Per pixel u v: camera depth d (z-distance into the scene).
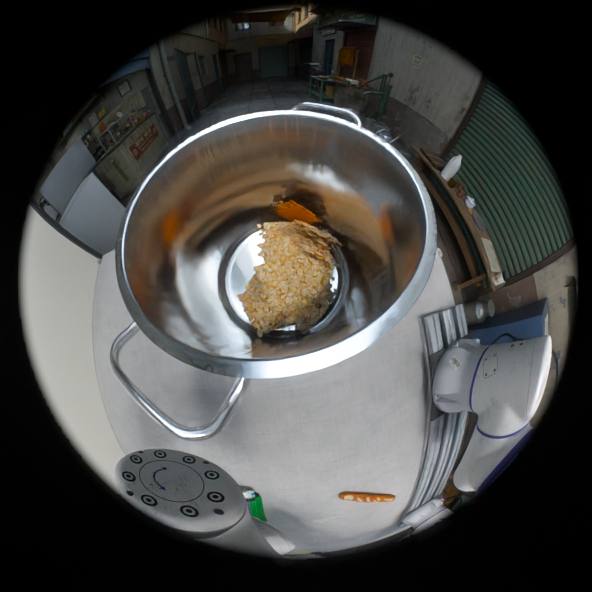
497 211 0.734
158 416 0.061
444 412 0.246
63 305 0.178
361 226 0.262
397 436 0.273
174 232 0.198
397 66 0.662
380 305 0.108
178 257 0.208
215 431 0.071
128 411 0.251
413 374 0.327
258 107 2.257
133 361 0.313
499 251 0.826
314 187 0.291
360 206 0.242
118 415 0.232
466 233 1.220
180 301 0.166
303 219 0.367
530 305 0.429
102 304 0.355
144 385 0.295
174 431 0.058
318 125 0.171
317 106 0.174
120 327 0.339
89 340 0.289
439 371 0.271
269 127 0.182
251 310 0.298
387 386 0.322
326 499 0.198
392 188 0.160
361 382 0.327
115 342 0.082
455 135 0.797
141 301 0.092
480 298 1.098
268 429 0.290
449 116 0.683
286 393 0.320
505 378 0.099
